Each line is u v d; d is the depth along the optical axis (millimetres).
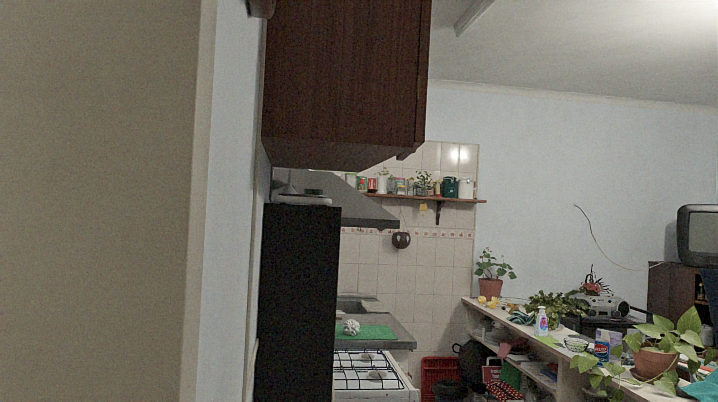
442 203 3608
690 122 4110
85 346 277
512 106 3844
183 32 286
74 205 276
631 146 4018
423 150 3722
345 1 958
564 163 3918
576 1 2264
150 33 283
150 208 283
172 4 285
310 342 1284
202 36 295
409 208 3704
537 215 3879
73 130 276
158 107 283
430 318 3732
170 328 284
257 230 1071
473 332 3665
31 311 272
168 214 284
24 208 272
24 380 272
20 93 271
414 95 981
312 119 947
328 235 1292
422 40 985
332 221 1294
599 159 3970
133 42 281
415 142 987
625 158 4009
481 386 3595
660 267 3901
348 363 2153
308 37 946
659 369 1939
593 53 2951
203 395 426
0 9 270
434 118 3738
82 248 277
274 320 1269
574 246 3933
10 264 270
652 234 4050
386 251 3674
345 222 1763
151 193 283
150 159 283
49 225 274
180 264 285
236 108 556
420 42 985
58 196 274
